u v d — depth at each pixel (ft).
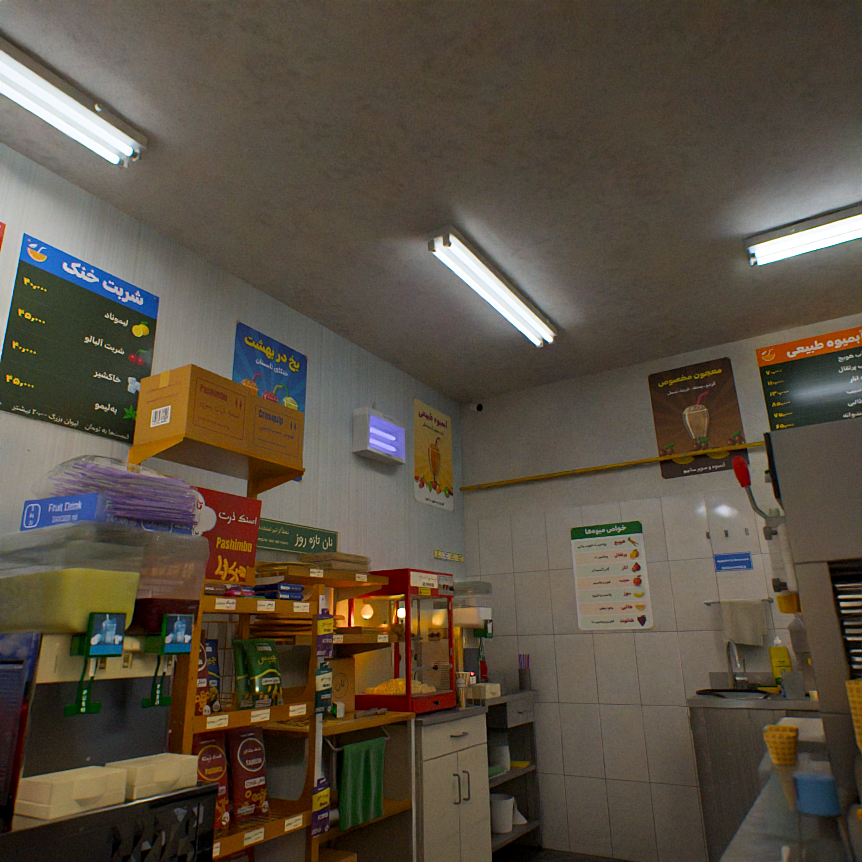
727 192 8.842
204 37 6.420
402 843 9.552
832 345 12.382
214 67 6.755
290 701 8.110
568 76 6.959
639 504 13.553
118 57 6.617
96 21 6.233
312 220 9.229
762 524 12.271
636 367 14.316
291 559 10.533
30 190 7.895
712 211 9.232
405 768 9.812
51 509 5.675
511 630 14.343
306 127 7.565
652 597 12.980
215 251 9.904
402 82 6.986
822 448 4.461
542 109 7.384
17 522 7.112
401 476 13.675
